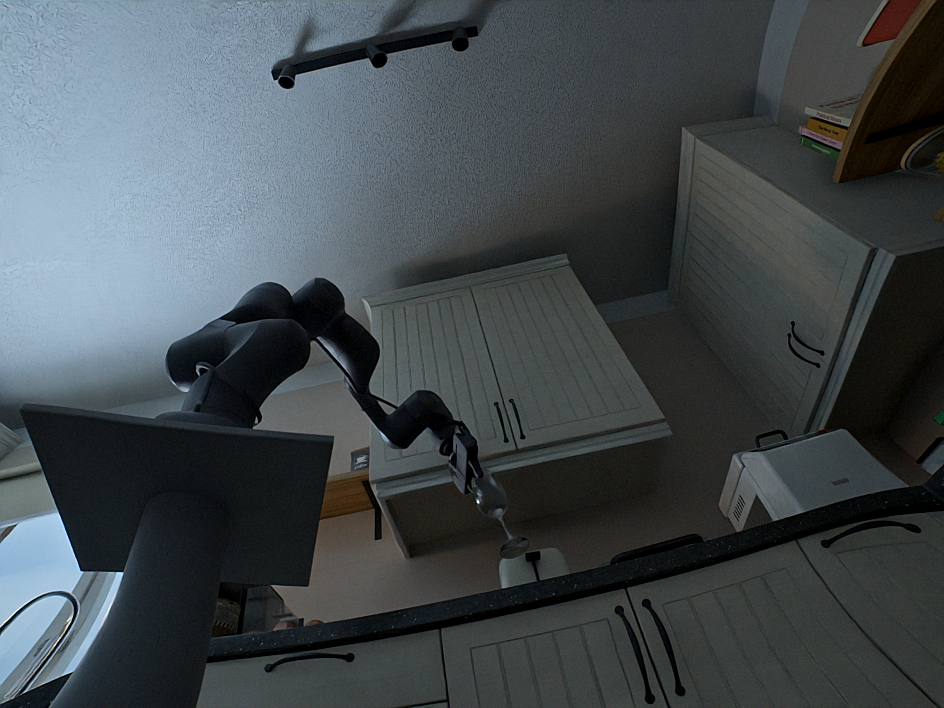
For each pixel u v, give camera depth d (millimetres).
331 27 1709
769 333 1766
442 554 1687
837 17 1625
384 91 1871
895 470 1622
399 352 1954
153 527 571
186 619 507
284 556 729
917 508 929
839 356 1445
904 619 811
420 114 1940
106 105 1741
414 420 1337
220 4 1609
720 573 912
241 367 814
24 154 1811
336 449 2127
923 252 1185
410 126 1962
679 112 2058
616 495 1718
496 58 1851
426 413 1336
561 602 935
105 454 561
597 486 1671
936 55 1265
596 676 817
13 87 1701
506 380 1736
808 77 1740
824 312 1446
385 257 2287
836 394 1492
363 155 2004
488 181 2138
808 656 782
